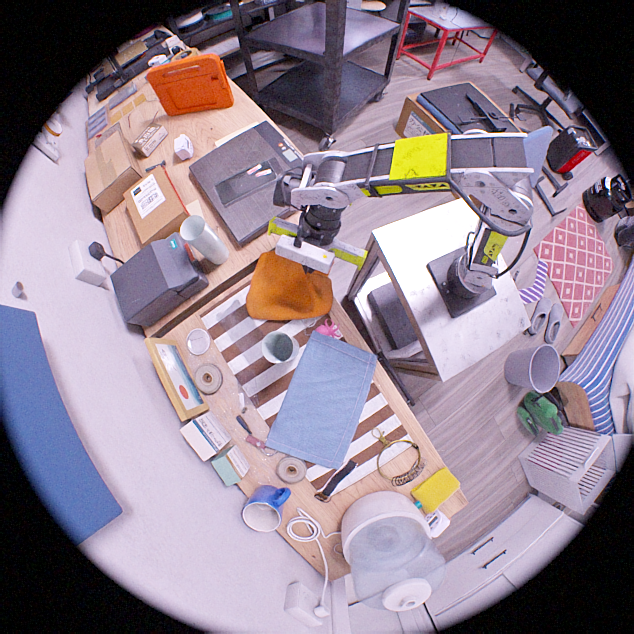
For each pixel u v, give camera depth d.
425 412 1.389
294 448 0.598
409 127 1.439
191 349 0.625
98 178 0.592
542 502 1.119
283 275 0.645
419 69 1.683
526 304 1.457
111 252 0.679
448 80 1.674
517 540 1.000
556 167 1.498
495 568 0.914
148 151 0.677
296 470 0.580
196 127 0.704
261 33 0.934
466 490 1.330
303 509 0.586
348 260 0.551
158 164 0.672
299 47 0.910
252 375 0.622
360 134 1.576
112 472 0.299
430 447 0.604
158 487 0.372
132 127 0.713
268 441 0.596
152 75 0.511
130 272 0.539
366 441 0.605
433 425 1.381
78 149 0.651
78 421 0.295
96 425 0.328
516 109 1.610
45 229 0.386
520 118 1.105
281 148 0.655
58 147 0.503
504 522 1.214
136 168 0.635
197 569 0.294
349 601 1.226
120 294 0.534
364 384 0.618
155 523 0.303
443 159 0.283
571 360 1.327
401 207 1.515
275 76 1.652
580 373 1.066
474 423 1.379
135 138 0.705
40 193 0.386
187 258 0.567
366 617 1.015
